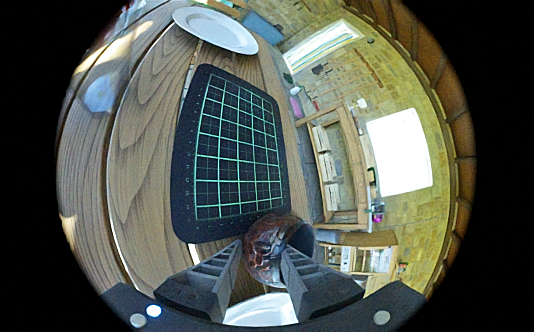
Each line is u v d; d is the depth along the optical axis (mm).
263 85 225
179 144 98
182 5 87
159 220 73
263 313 98
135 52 53
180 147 99
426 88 516
